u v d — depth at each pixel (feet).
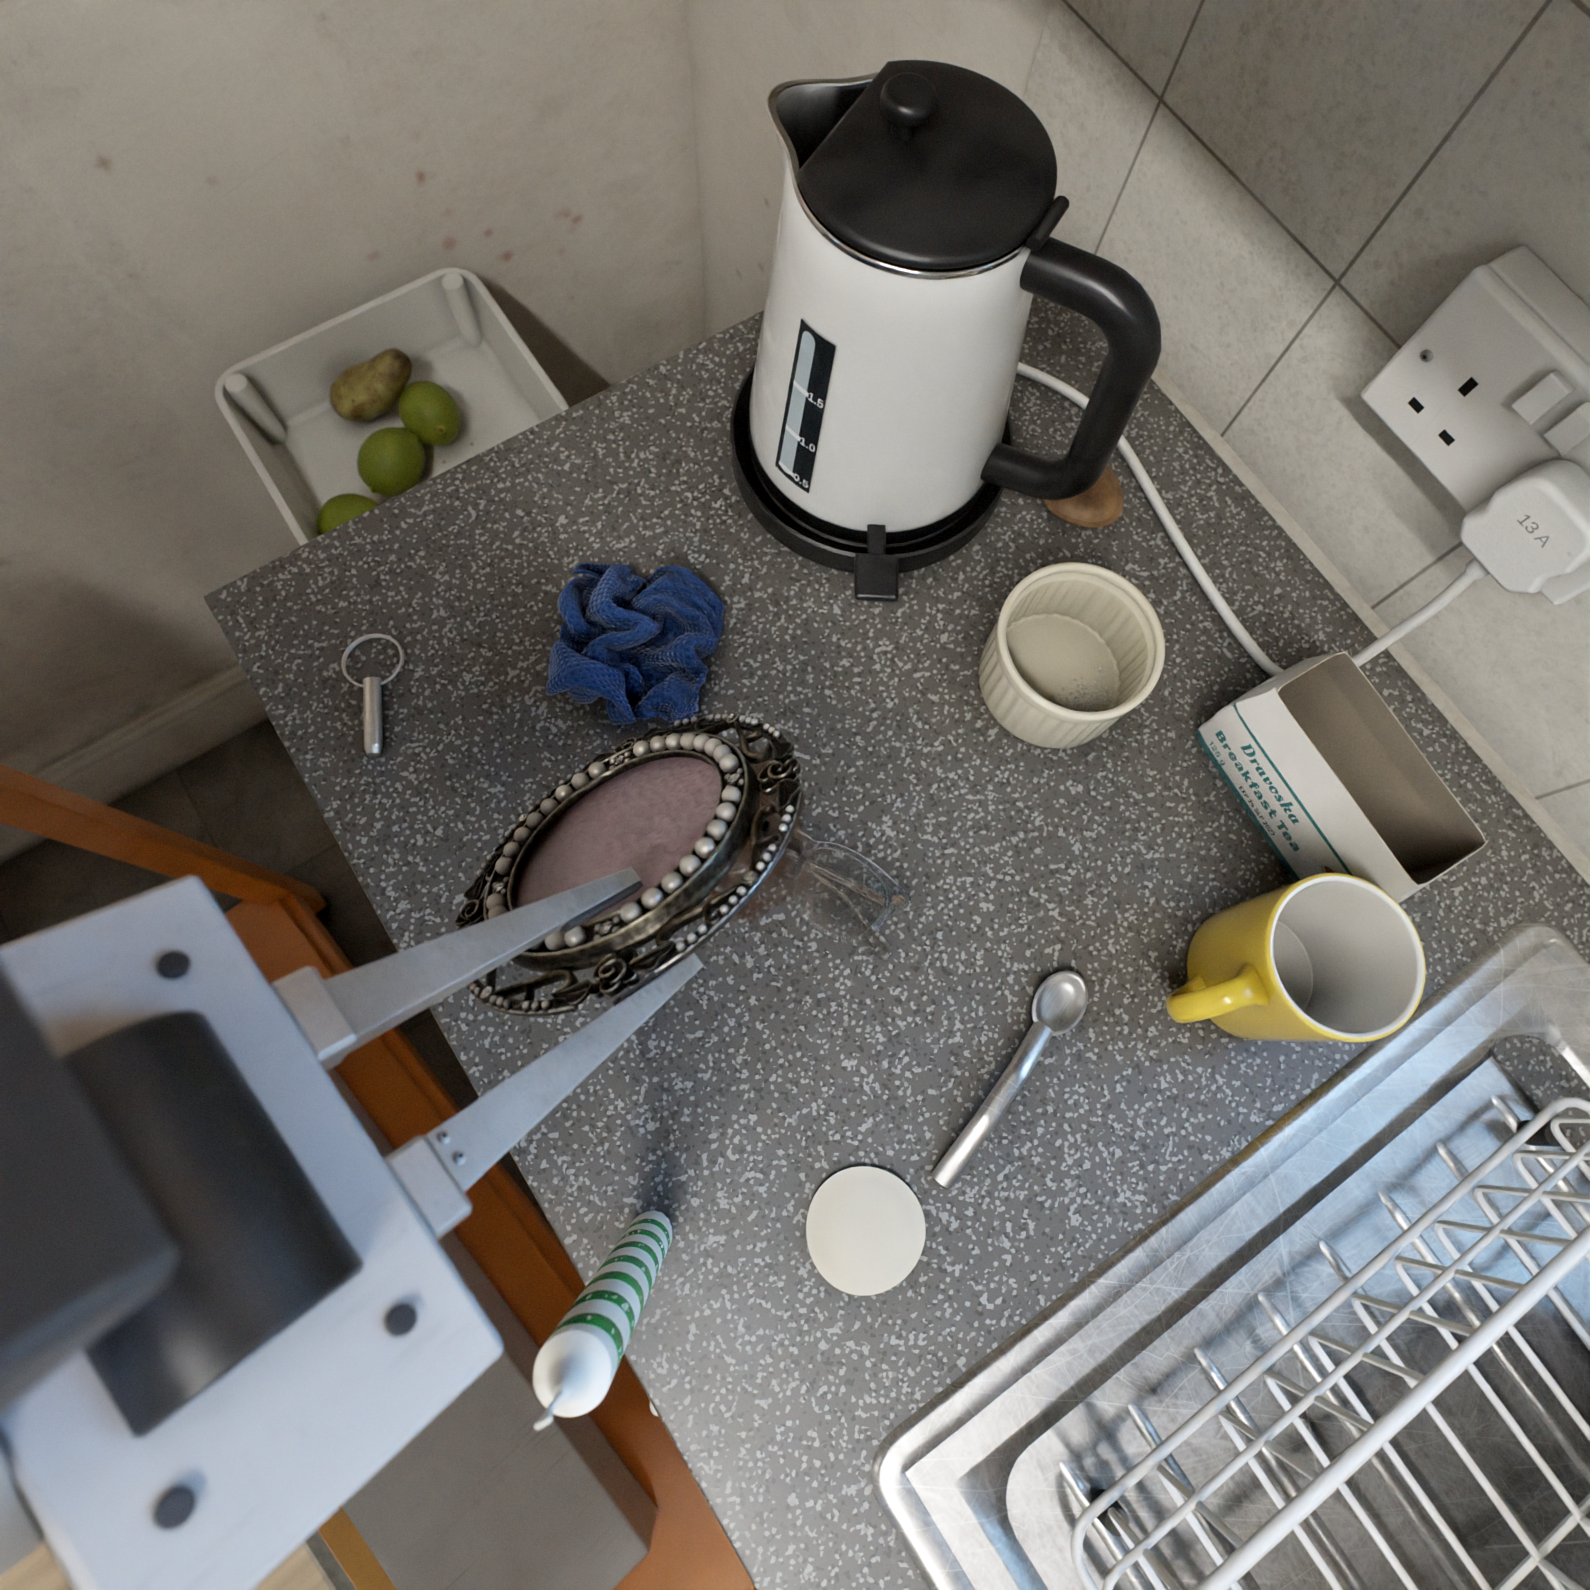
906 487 1.748
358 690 1.846
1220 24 1.584
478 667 1.871
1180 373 2.079
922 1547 1.489
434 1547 3.277
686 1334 1.568
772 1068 1.690
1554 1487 1.505
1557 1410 1.607
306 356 3.170
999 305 1.420
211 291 2.940
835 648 1.916
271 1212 0.578
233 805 4.779
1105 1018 1.741
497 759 1.821
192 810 4.763
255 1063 0.666
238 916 4.153
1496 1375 1.617
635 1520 3.379
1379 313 1.621
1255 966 1.507
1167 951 1.780
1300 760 1.660
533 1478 3.346
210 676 4.463
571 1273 3.869
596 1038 0.902
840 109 1.456
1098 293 1.365
